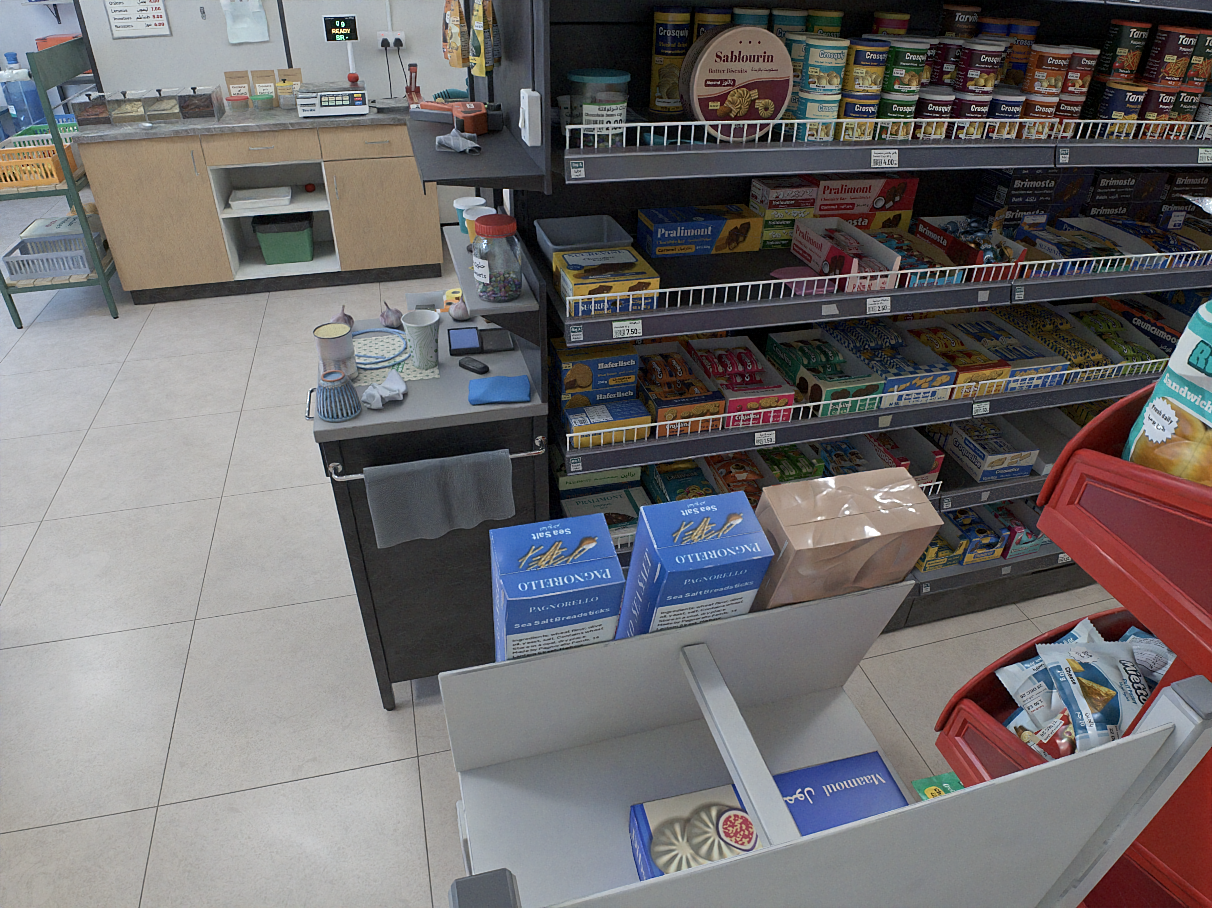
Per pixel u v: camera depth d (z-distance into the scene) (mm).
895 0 1626
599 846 553
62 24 5417
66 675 1965
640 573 516
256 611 2184
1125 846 392
